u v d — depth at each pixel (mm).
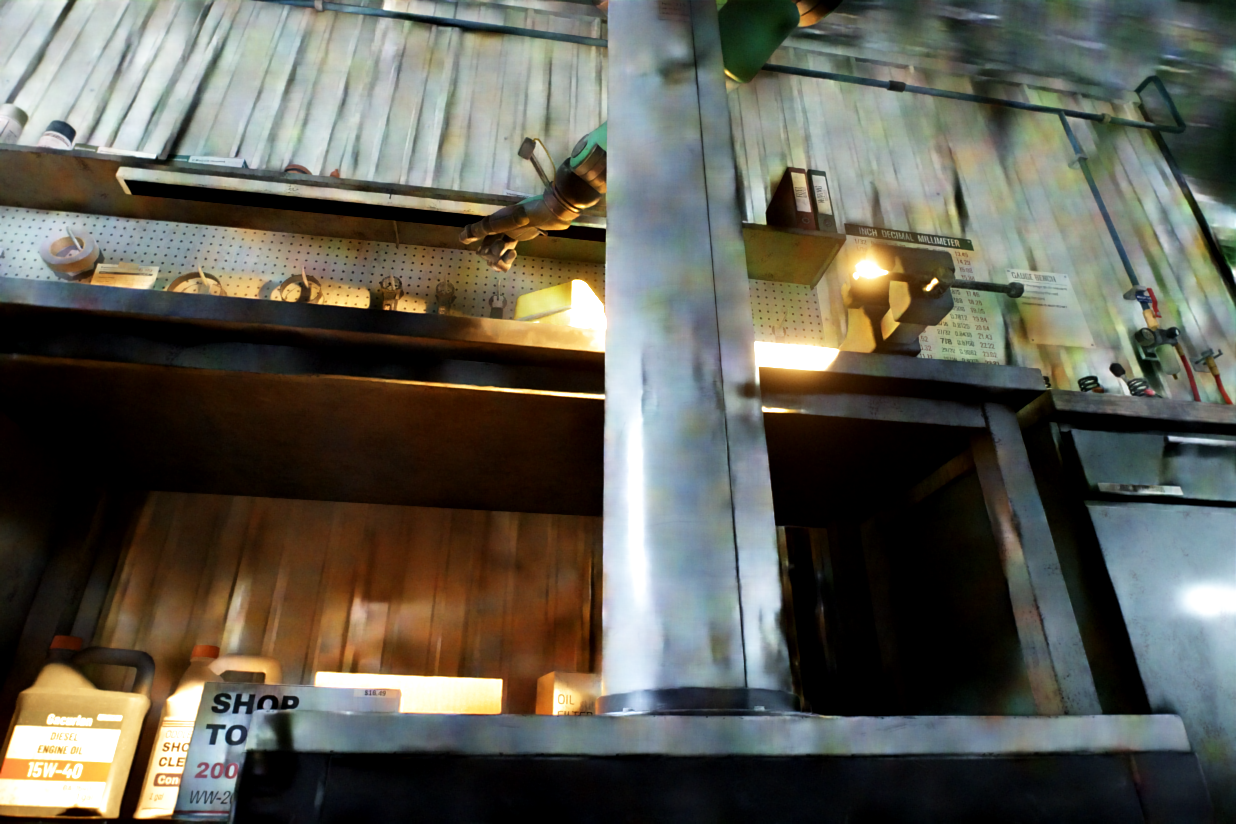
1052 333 2303
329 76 2379
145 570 1567
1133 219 2662
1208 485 1259
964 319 2271
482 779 322
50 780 1108
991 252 2470
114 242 1887
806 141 2567
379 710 1001
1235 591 1164
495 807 317
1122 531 1185
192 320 1023
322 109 2303
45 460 1399
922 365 1184
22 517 1342
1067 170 2760
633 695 414
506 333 1088
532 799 320
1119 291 2480
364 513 1703
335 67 2404
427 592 1641
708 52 695
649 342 525
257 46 2396
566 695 1318
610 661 446
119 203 1882
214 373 1055
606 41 2571
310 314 1051
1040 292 2384
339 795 314
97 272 1835
